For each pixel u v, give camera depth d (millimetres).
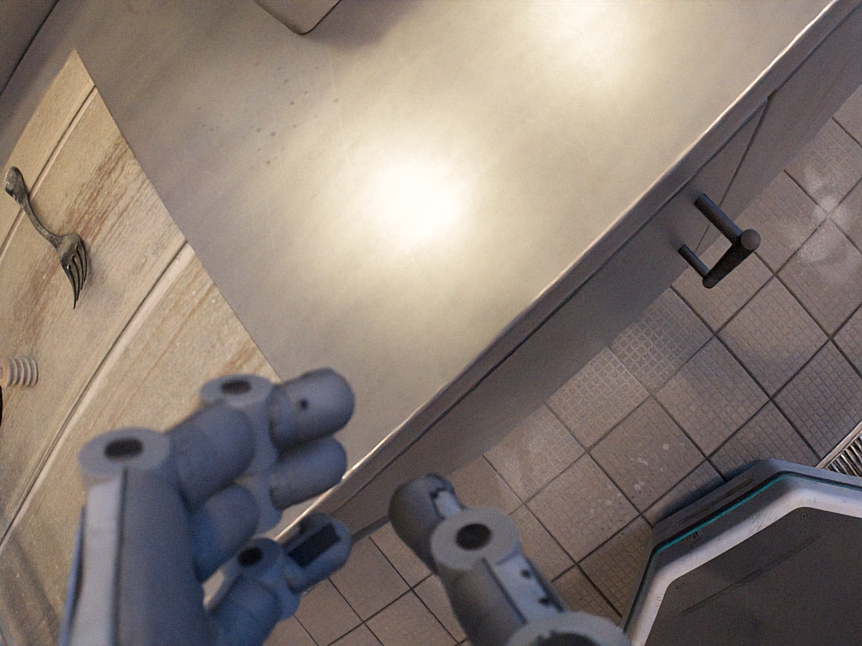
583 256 211
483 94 227
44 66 355
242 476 114
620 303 463
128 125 305
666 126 201
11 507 344
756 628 628
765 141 335
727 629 643
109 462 77
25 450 335
